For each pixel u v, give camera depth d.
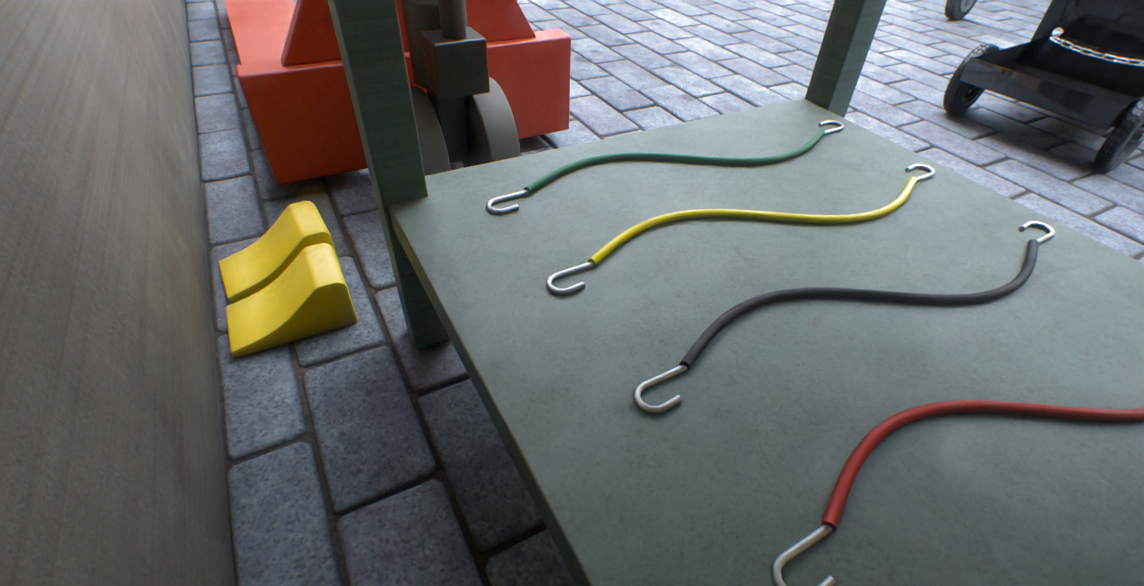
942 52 1.662
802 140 0.681
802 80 1.429
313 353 0.656
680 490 0.320
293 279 0.674
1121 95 1.168
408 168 0.519
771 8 1.971
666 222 0.529
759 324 0.428
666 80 1.391
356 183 0.951
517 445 0.338
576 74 1.389
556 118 1.042
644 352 0.401
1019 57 1.292
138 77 0.742
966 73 1.181
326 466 0.546
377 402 0.606
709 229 0.524
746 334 0.419
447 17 0.679
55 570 0.248
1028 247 0.515
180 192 0.761
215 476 0.508
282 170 0.860
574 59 1.473
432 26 0.721
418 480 0.543
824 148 0.667
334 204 0.907
